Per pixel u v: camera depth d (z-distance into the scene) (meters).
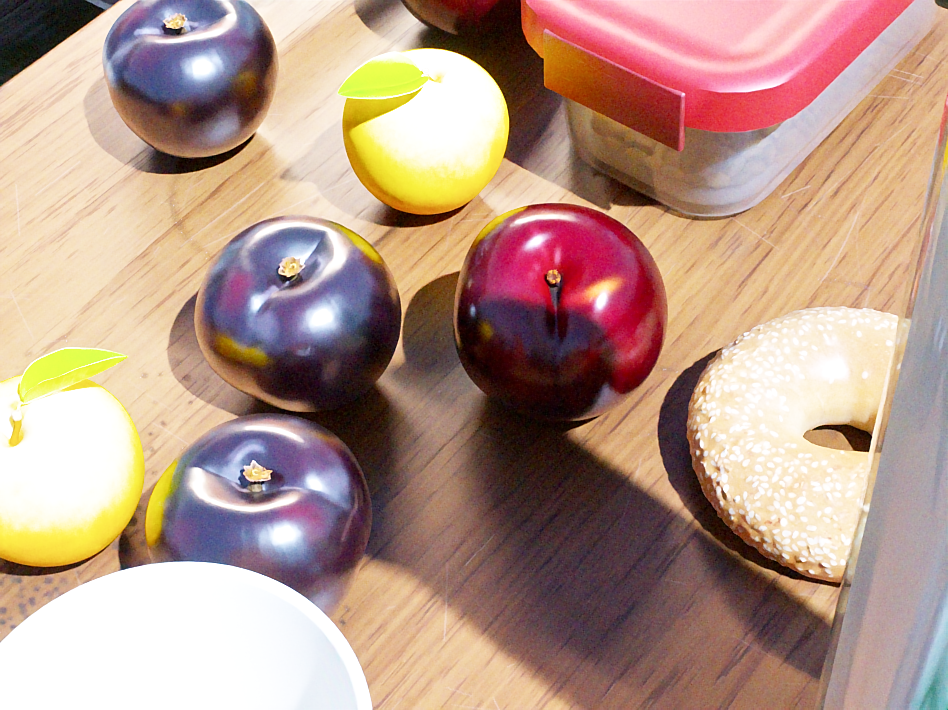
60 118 0.571
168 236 0.532
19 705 0.323
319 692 0.332
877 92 0.561
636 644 0.427
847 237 0.518
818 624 0.428
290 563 0.398
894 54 0.574
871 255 0.512
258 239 0.459
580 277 0.440
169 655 0.342
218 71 0.518
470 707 0.417
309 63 0.585
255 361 0.448
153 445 0.476
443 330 0.500
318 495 0.407
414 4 0.566
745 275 0.509
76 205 0.543
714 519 0.451
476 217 0.531
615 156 0.547
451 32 0.571
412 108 0.496
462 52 0.585
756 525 0.430
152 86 0.516
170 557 0.402
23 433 0.424
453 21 0.563
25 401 0.422
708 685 0.418
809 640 0.425
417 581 0.442
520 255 0.443
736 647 0.425
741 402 0.445
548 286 0.446
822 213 0.525
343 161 0.551
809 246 0.516
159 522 0.406
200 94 0.517
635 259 0.445
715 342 0.492
